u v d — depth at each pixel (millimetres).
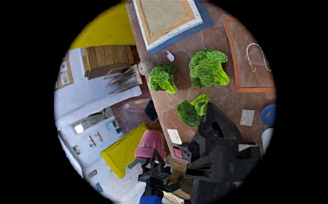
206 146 78
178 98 468
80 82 1514
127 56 1624
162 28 355
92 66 1157
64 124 889
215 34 252
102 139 3660
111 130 4052
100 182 2109
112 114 4301
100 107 1351
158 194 192
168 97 508
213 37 261
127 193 1578
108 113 4876
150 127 2292
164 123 619
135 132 2098
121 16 710
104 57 1294
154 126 2153
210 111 120
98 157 3389
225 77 257
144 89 1850
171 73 356
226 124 99
